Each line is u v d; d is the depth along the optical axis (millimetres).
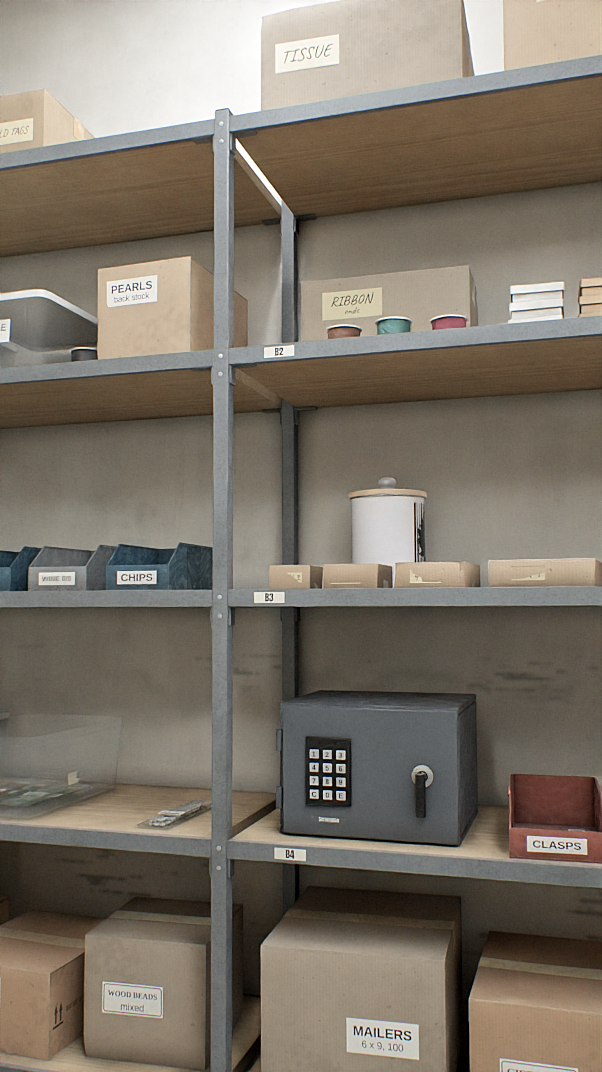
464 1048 1926
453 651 2117
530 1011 1615
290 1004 1723
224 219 1847
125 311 1980
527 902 2032
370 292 1990
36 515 2456
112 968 1896
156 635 2332
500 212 2158
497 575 1678
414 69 1798
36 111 2085
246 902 2215
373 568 1802
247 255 2334
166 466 2357
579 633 2041
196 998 1851
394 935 1794
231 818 1780
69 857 2357
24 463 2477
